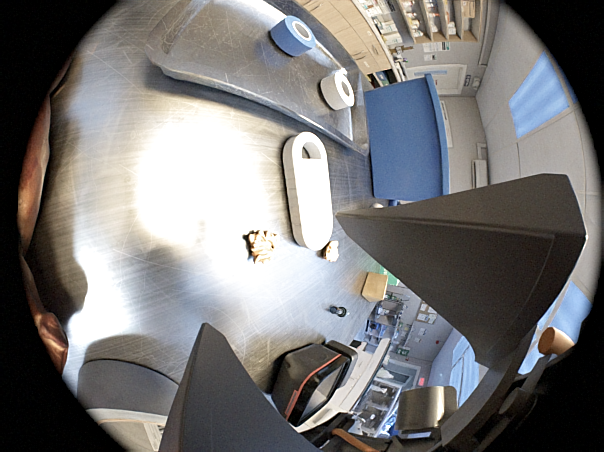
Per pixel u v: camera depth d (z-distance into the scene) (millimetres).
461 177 2327
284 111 127
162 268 73
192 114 77
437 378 1964
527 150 598
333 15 575
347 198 255
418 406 70
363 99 229
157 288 69
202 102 80
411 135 256
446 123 2224
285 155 140
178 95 65
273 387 150
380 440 53
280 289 157
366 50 984
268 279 144
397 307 3502
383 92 258
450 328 2703
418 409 66
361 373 1691
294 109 112
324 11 535
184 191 84
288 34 95
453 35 513
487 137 1649
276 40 103
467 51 659
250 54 94
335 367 147
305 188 148
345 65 214
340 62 206
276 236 135
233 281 116
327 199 177
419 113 229
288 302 167
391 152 295
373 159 326
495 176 1609
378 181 333
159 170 69
